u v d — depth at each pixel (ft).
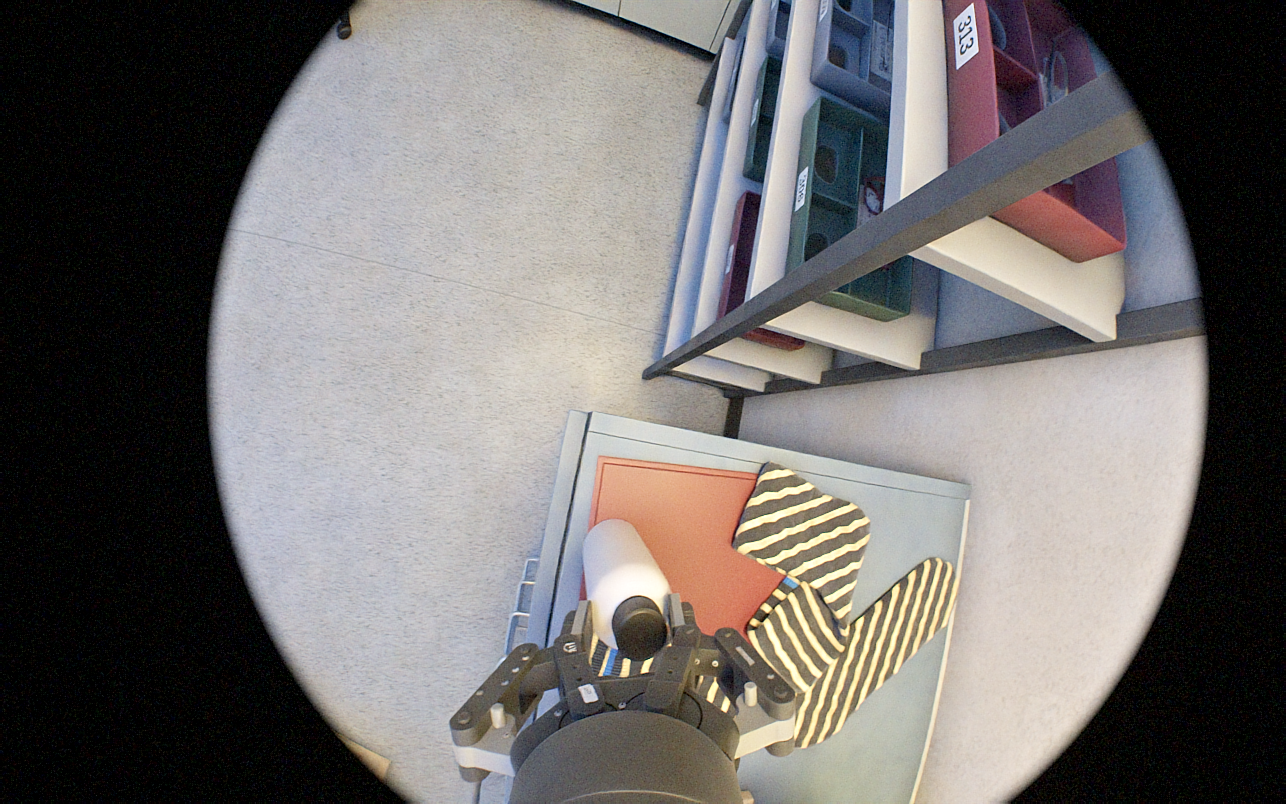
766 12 2.922
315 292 3.445
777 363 2.706
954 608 1.619
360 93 3.646
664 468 1.311
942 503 1.633
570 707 0.499
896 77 1.025
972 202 0.755
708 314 2.593
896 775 1.487
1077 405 1.339
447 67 3.925
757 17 2.893
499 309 3.934
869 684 1.449
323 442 3.385
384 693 3.331
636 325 4.312
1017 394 1.573
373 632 3.367
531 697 0.613
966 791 1.312
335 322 3.487
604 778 0.323
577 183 4.245
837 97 1.971
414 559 3.540
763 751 1.337
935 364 1.886
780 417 3.431
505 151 4.052
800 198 1.761
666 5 3.960
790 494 1.364
